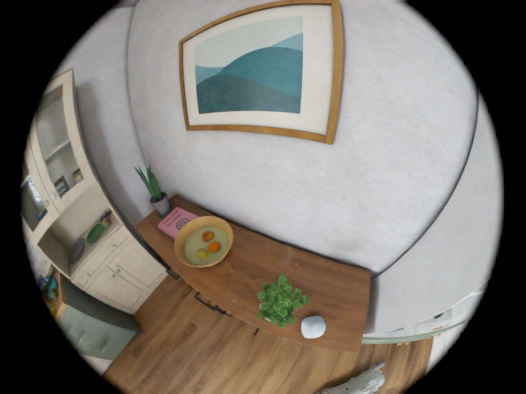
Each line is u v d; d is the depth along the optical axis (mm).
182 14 173
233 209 725
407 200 291
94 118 423
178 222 710
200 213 824
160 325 702
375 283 479
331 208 454
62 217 285
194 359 524
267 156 458
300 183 459
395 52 103
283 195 521
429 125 154
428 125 156
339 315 363
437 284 125
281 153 429
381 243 418
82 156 309
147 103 573
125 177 867
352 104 253
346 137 310
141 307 778
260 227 705
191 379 343
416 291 200
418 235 308
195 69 347
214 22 199
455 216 135
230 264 569
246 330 816
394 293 307
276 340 742
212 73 341
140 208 1081
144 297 817
